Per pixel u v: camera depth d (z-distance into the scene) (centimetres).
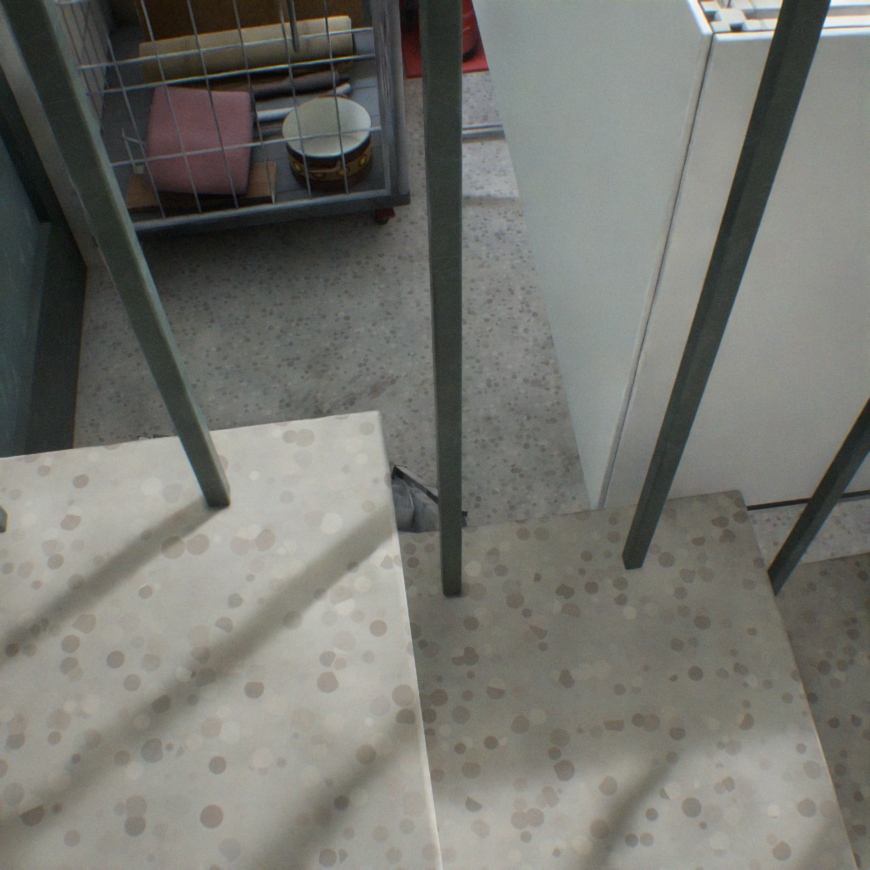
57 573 57.8
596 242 83.4
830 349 77.2
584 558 77.0
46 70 33.4
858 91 55.4
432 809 50.5
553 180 99.0
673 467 63.7
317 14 251.7
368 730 52.6
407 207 242.9
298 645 55.3
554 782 67.9
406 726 52.7
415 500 158.9
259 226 240.6
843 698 88.0
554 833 66.0
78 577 57.6
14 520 59.7
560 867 64.8
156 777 51.4
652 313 71.0
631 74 66.5
